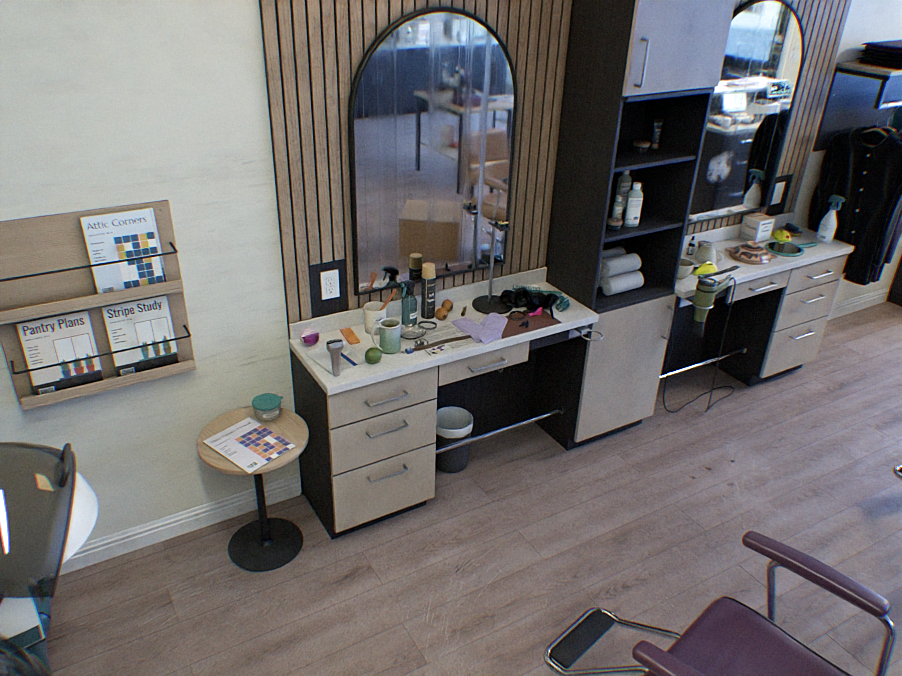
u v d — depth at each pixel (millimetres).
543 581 2966
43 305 2389
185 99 2413
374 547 3100
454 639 2716
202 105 2447
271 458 2707
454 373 2981
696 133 3177
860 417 4040
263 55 2475
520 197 3243
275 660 2620
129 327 2615
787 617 2852
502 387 3718
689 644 2121
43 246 2379
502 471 3552
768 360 4135
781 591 2962
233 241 2702
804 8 3617
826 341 4777
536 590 2926
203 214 2604
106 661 2601
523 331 3082
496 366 3084
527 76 2993
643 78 2783
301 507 3296
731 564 3078
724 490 3481
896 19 4037
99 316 2564
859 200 4058
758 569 3059
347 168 2773
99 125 2322
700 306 3462
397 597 2875
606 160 2988
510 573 2998
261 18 2410
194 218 2594
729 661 2083
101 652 2632
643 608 2865
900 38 4125
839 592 2038
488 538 3163
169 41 2318
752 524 3288
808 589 2976
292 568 2988
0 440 2595
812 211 4301
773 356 4142
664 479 3536
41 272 2410
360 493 3009
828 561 3111
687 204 3306
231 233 2685
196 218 2598
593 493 3433
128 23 2243
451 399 3576
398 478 3081
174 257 2605
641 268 3646
